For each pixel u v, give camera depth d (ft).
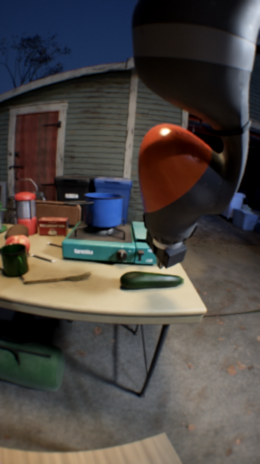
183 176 0.723
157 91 0.507
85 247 1.960
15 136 8.069
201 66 0.350
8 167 8.520
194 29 0.265
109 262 2.087
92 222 2.126
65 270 1.826
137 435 1.584
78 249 1.966
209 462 0.889
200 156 0.702
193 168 0.707
